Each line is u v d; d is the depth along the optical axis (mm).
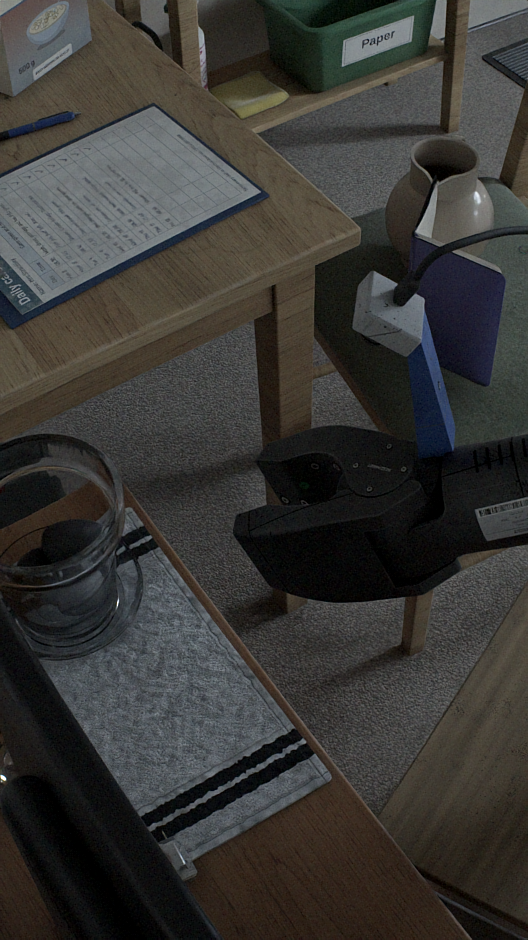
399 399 1540
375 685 1808
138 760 1093
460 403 1528
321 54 2314
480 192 1590
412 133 2627
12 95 1502
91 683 1144
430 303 1499
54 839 707
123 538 1247
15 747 818
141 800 1068
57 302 1263
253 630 1875
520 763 1170
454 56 2469
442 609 1884
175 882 600
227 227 1330
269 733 1107
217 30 2475
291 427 1563
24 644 691
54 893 694
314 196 1358
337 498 752
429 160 1615
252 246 1309
